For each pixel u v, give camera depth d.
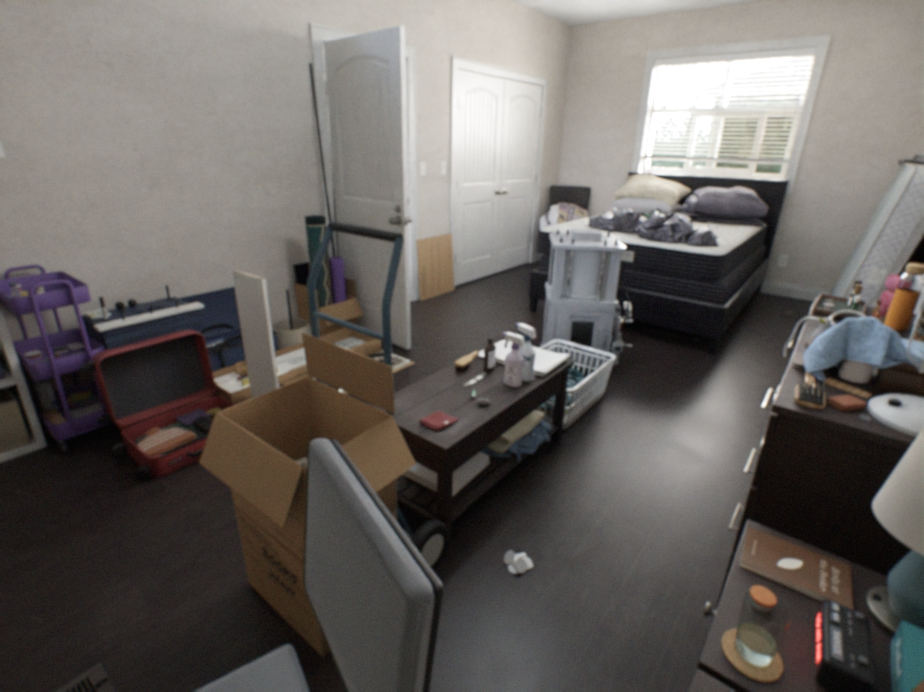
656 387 3.098
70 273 2.542
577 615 1.580
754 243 4.448
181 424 2.441
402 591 0.585
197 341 2.636
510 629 1.529
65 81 2.349
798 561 1.053
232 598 1.610
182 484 2.132
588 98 5.830
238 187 3.121
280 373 2.989
